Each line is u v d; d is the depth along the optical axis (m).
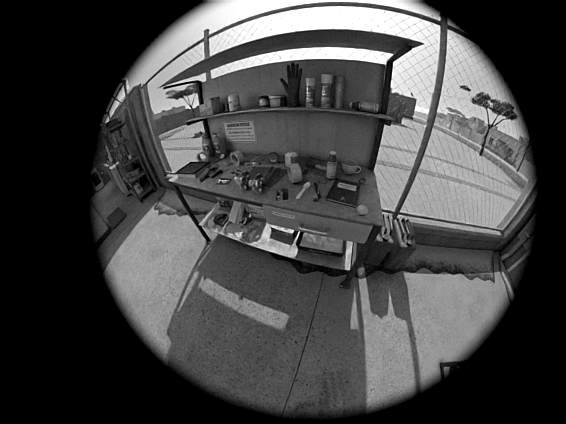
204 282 1.059
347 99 0.822
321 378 0.549
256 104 0.965
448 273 1.115
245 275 1.190
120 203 1.767
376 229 0.655
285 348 0.729
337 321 0.910
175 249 1.273
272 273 1.235
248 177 0.791
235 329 0.791
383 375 0.515
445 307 0.841
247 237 1.193
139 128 1.466
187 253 1.268
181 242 1.366
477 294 0.816
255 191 0.748
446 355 0.483
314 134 1.025
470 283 0.946
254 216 1.386
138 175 1.751
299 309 0.989
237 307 0.942
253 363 0.601
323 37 0.433
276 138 1.112
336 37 0.424
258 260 1.331
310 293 1.104
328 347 0.745
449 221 1.257
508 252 0.897
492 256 1.116
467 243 1.258
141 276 0.872
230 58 0.622
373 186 0.861
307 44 0.570
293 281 1.186
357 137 0.961
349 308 0.993
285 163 1.041
